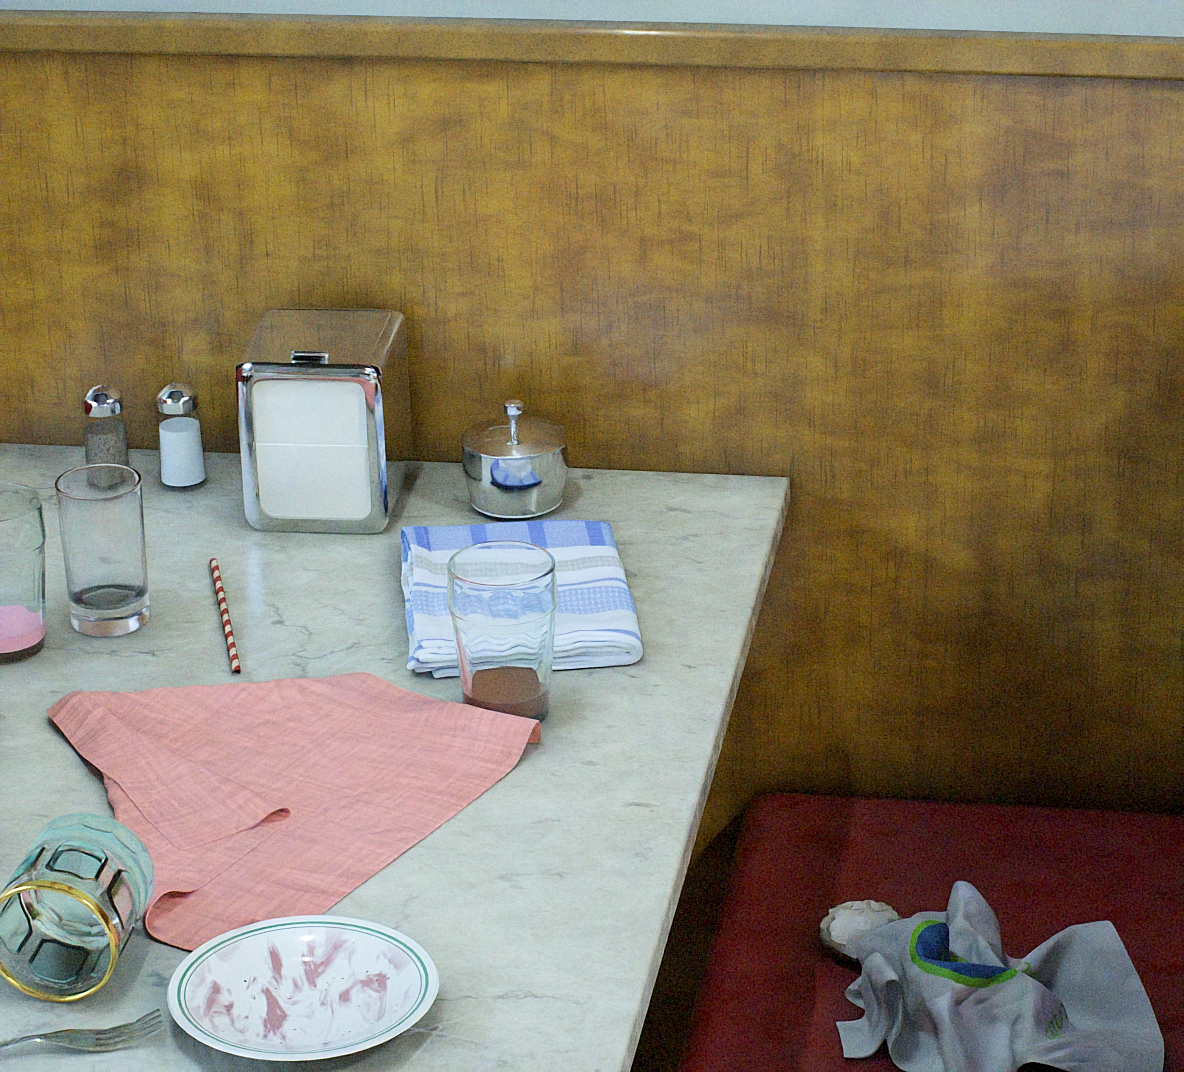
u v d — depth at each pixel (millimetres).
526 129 2750
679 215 2760
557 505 2778
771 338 2791
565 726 2446
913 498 2830
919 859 2828
